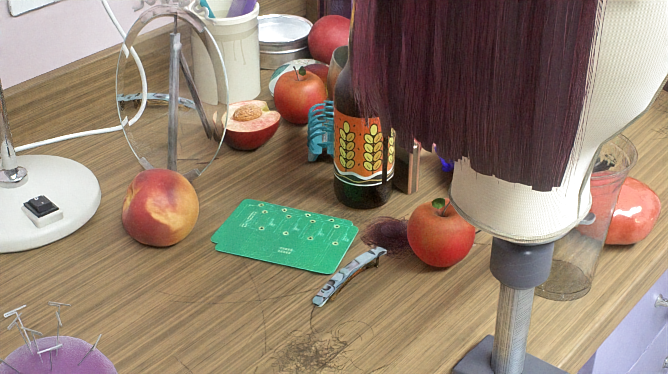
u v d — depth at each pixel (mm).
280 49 1213
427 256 852
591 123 560
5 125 897
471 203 639
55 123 1098
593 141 582
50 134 1084
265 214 941
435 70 549
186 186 879
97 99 1135
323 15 1318
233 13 1160
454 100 549
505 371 733
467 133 553
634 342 1255
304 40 1225
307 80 1075
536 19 489
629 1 502
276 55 1217
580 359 798
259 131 1020
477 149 554
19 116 1055
